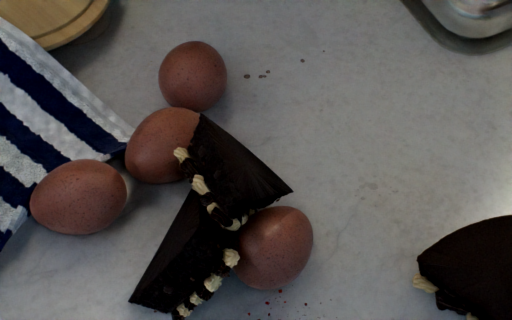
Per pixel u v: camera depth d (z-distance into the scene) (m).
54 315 0.749
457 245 0.741
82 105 0.863
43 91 0.862
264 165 0.794
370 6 0.957
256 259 0.723
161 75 0.837
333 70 0.906
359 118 0.872
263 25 0.939
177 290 0.720
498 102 0.886
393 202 0.817
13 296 0.758
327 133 0.861
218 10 0.950
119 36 0.926
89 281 0.767
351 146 0.852
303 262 0.741
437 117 0.874
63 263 0.776
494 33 0.915
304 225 0.750
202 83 0.824
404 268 0.779
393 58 0.916
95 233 0.794
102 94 0.883
